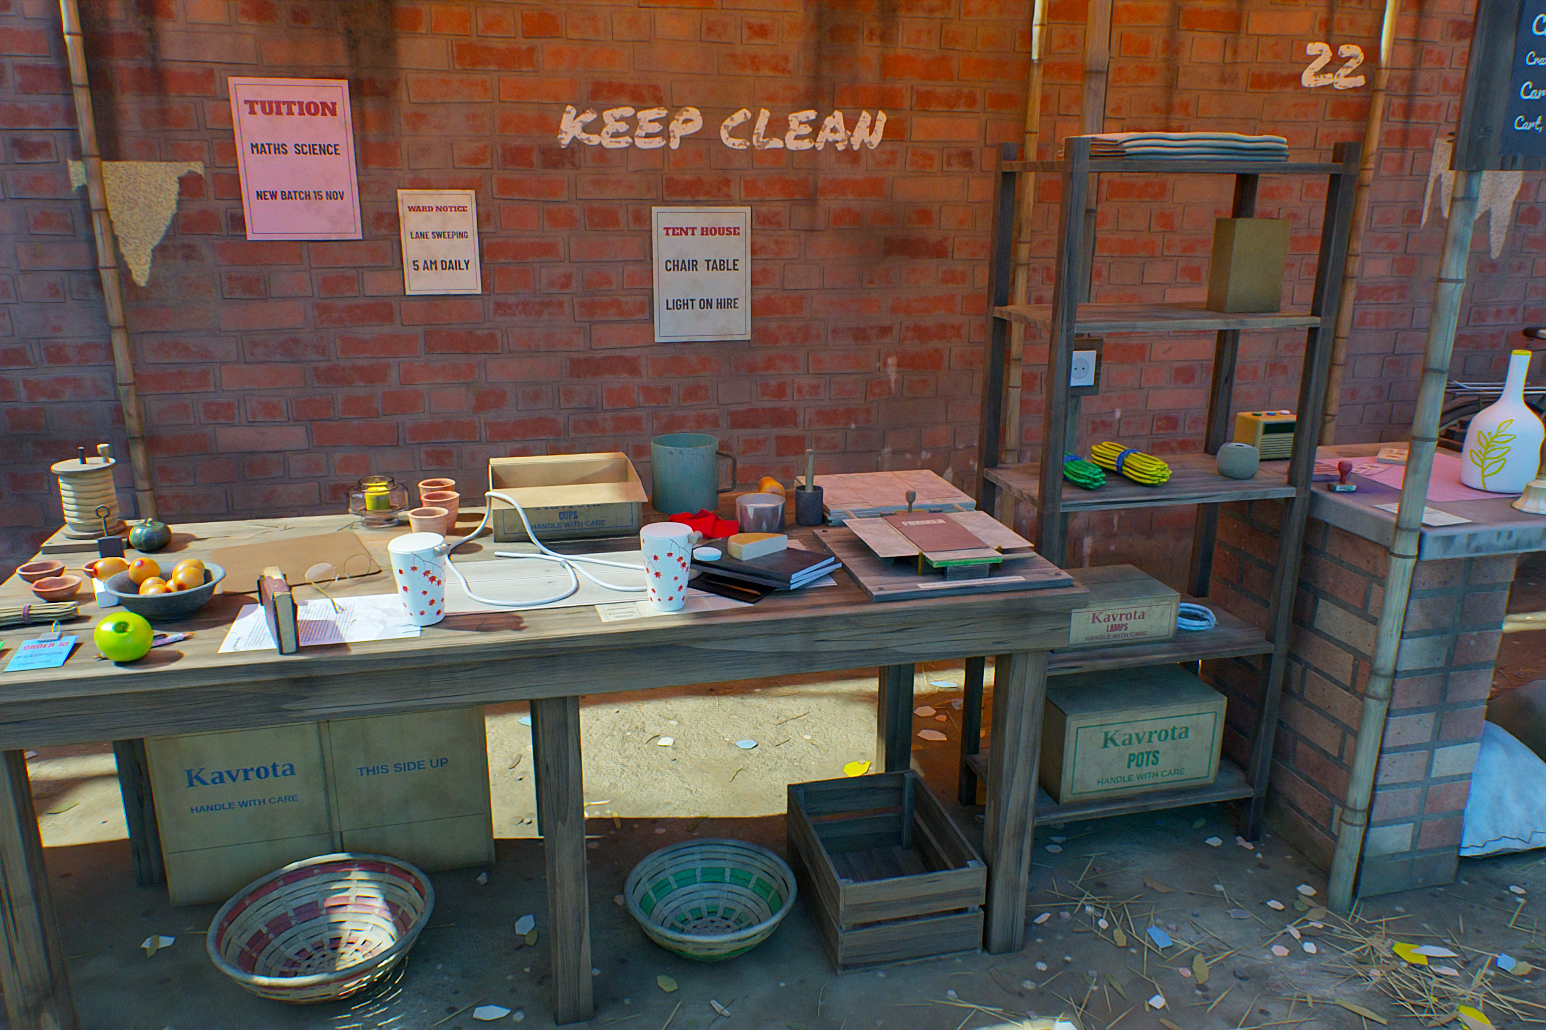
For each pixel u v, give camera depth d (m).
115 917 2.394
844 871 2.554
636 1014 2.128
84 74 2.904
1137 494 2.387
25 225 3.035
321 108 3.119
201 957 2.274
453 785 2.515
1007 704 2.140
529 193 3.312
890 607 1.977
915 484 2.625
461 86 3.190
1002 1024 2.110
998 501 3.961
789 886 2.315
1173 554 4.200
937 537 2.173
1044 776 2.637
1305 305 4.040
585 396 3.515
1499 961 2.288
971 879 2.243
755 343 3.598
